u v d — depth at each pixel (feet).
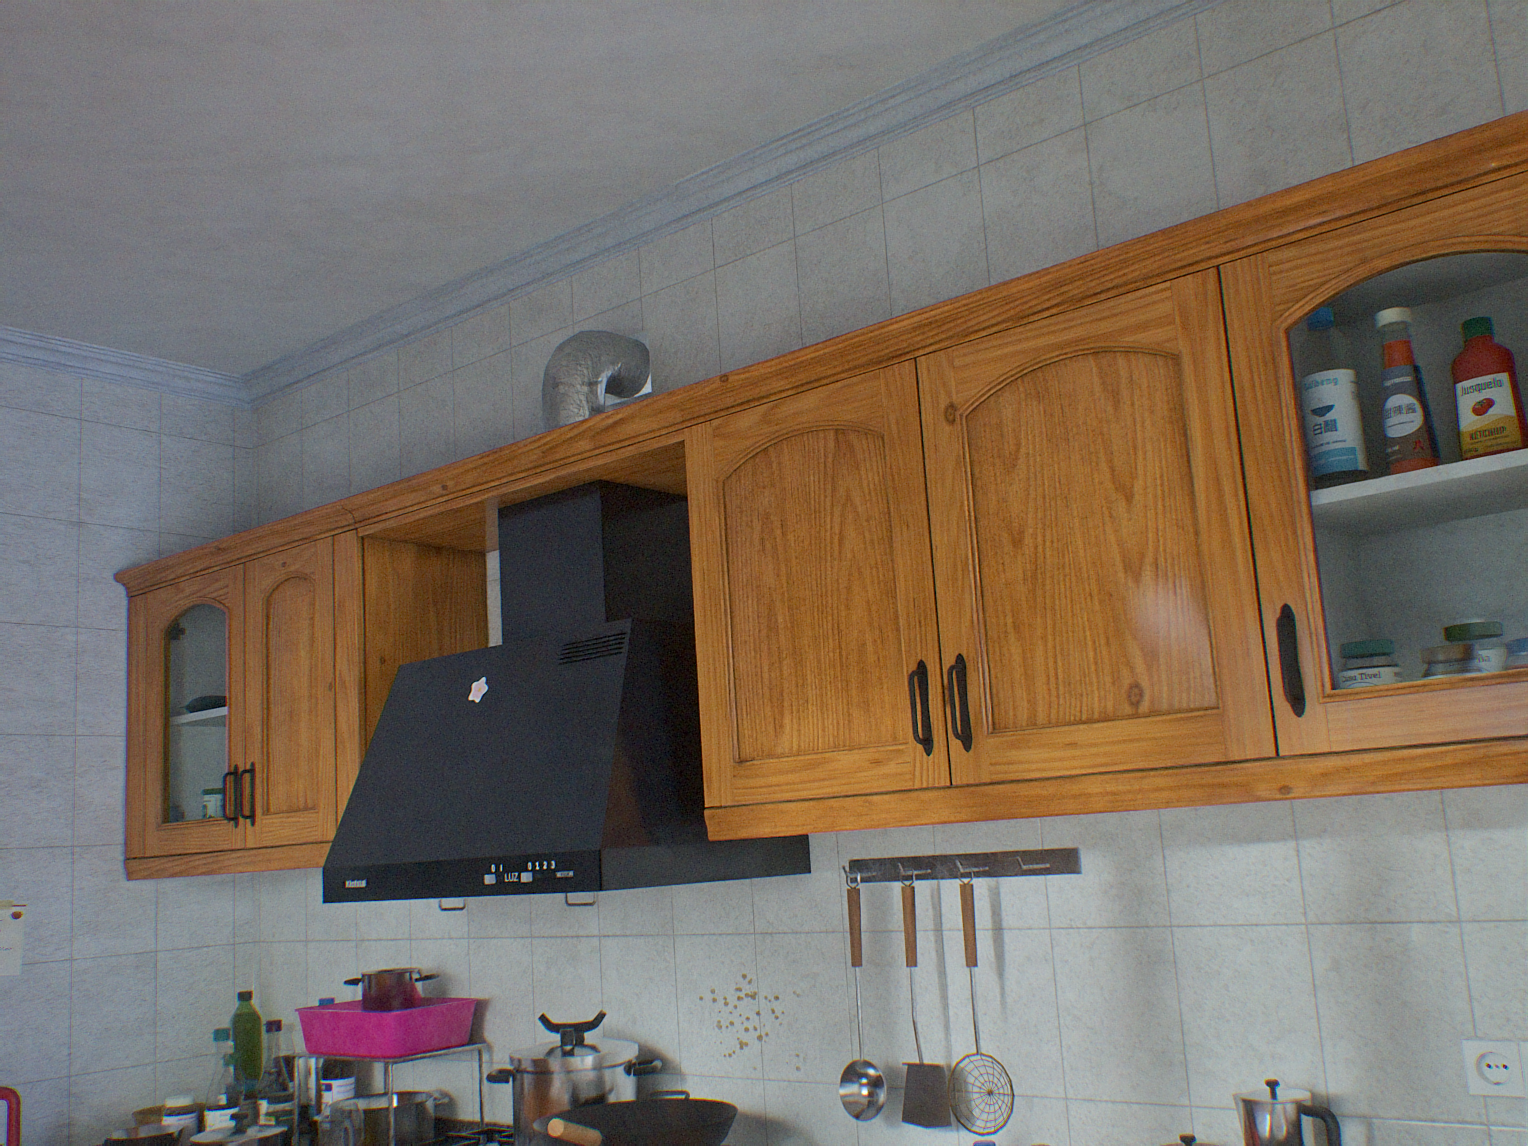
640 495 9.174
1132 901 7.424
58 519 11.673
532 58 8.053
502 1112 10.207
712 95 8.569
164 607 11.579
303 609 10.385
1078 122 8.041
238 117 8.478
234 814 10.666
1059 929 7.665
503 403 10.912
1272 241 6.116
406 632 10.231
